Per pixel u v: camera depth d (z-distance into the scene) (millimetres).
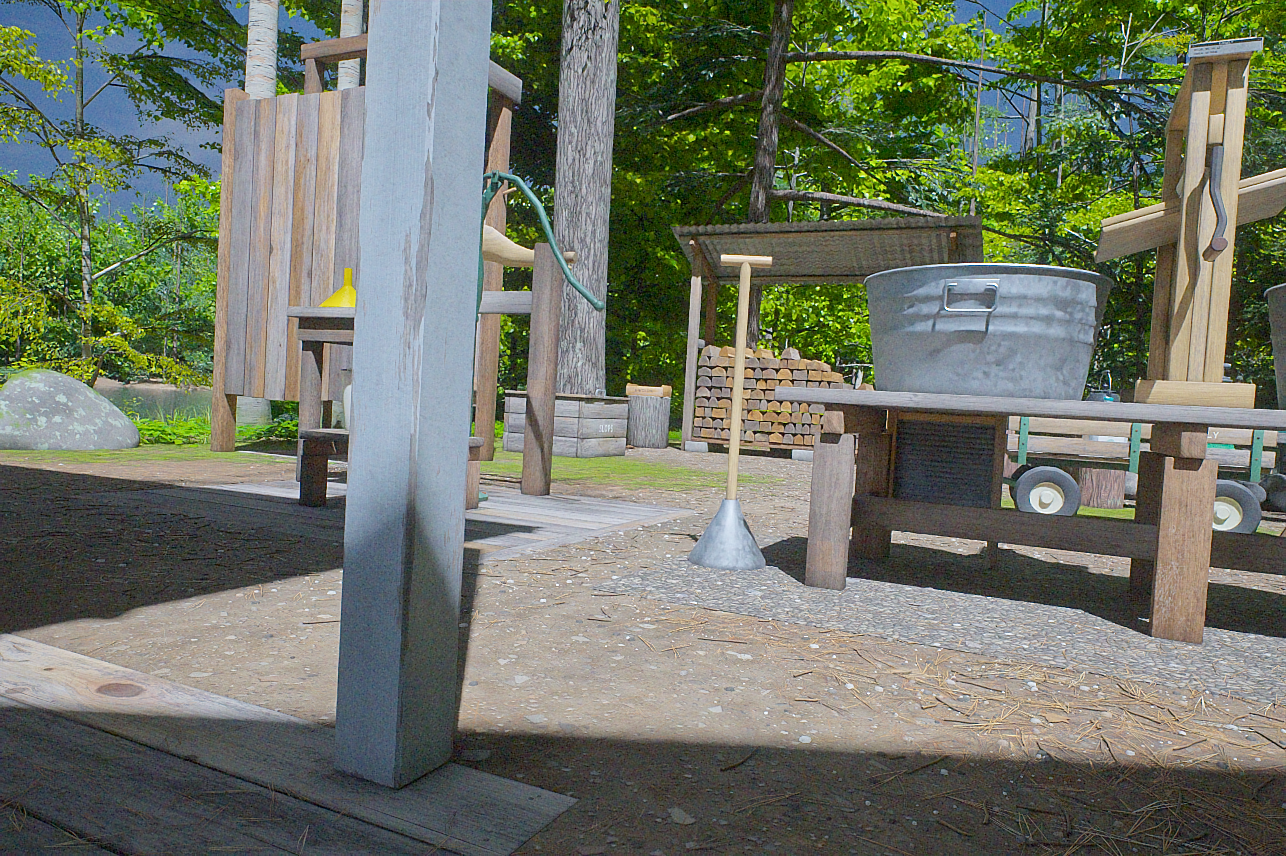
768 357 7543
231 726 975
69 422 4219
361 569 854
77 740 913
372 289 844
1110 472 4427
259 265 4438
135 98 7960
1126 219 1755
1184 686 1351
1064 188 9905
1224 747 1093
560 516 2851
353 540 858
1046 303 1786
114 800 790
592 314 7508
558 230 7492
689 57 11577
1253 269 8554
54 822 749
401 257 828
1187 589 1641
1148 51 33289
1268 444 3137
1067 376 1846
